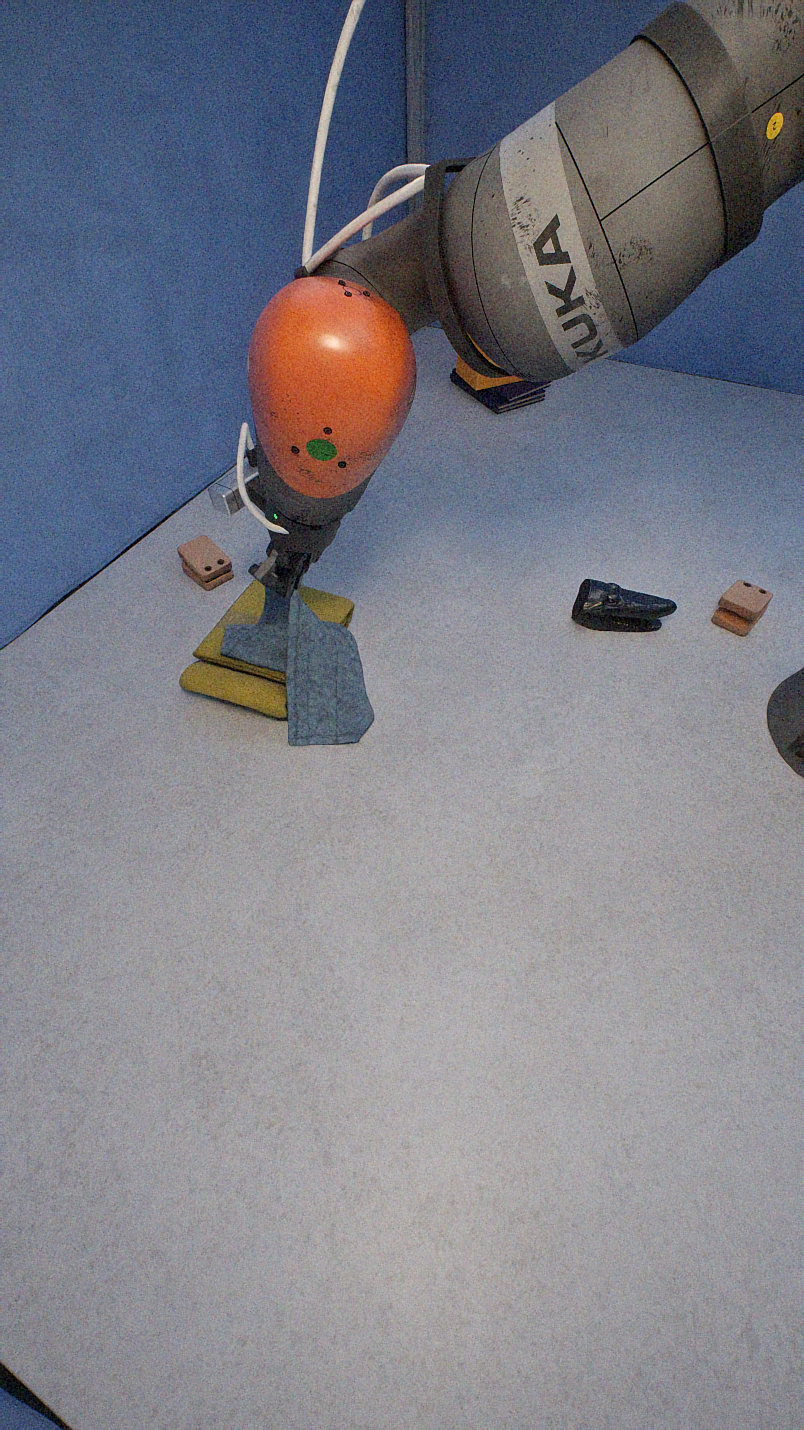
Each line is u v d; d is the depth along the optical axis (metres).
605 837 0.729
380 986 0.630
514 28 1.200
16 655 0.930
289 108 1.071
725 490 1.169
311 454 0.481
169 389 1.052
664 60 0.317
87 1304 0.487
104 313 0.905
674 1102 0.564
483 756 0.803
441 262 0.389
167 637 0.949
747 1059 0.585
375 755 0.807
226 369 1.151
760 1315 0.477
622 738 0.817
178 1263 0.501
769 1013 0.609
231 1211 0.521
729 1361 0.462
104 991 0.632
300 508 0.556
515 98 1.270
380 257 0.472
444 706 0.856
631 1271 0.494
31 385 0.846
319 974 0.639
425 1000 0.621
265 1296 0.488
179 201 0.947
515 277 0.359
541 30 1.184
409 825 0.743
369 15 1.157
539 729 0.829
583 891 0.689
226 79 0.946
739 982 0.627
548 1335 0.472
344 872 0.707
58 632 0.960
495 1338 0.472
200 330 1.065
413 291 0.482
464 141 1.362
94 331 0.900
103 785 0.785
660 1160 0.538
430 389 1.445
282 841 0.733
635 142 0.319
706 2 0.317
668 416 1.348
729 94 0.310
